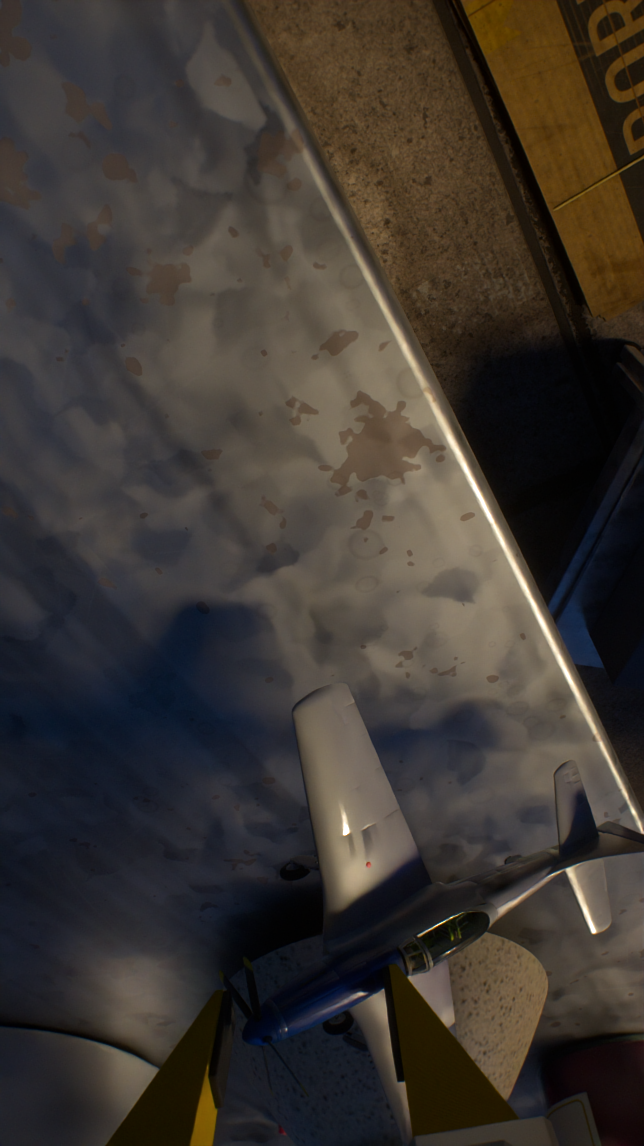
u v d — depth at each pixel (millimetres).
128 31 149
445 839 311
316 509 217
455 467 212
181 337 186
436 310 980
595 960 381
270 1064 317
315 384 195
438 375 1034
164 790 284
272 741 271
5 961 350
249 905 332
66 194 166
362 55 813
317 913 339
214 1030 196
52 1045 383
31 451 202
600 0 763
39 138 159
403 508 218
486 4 761
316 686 257
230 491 212
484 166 885
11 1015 382
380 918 228
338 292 182
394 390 198
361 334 189
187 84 155
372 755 229
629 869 334
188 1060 185
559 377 1044
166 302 181
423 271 952
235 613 237
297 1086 308
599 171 860
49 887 317
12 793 281
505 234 931
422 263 947
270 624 240
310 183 168
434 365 1025
